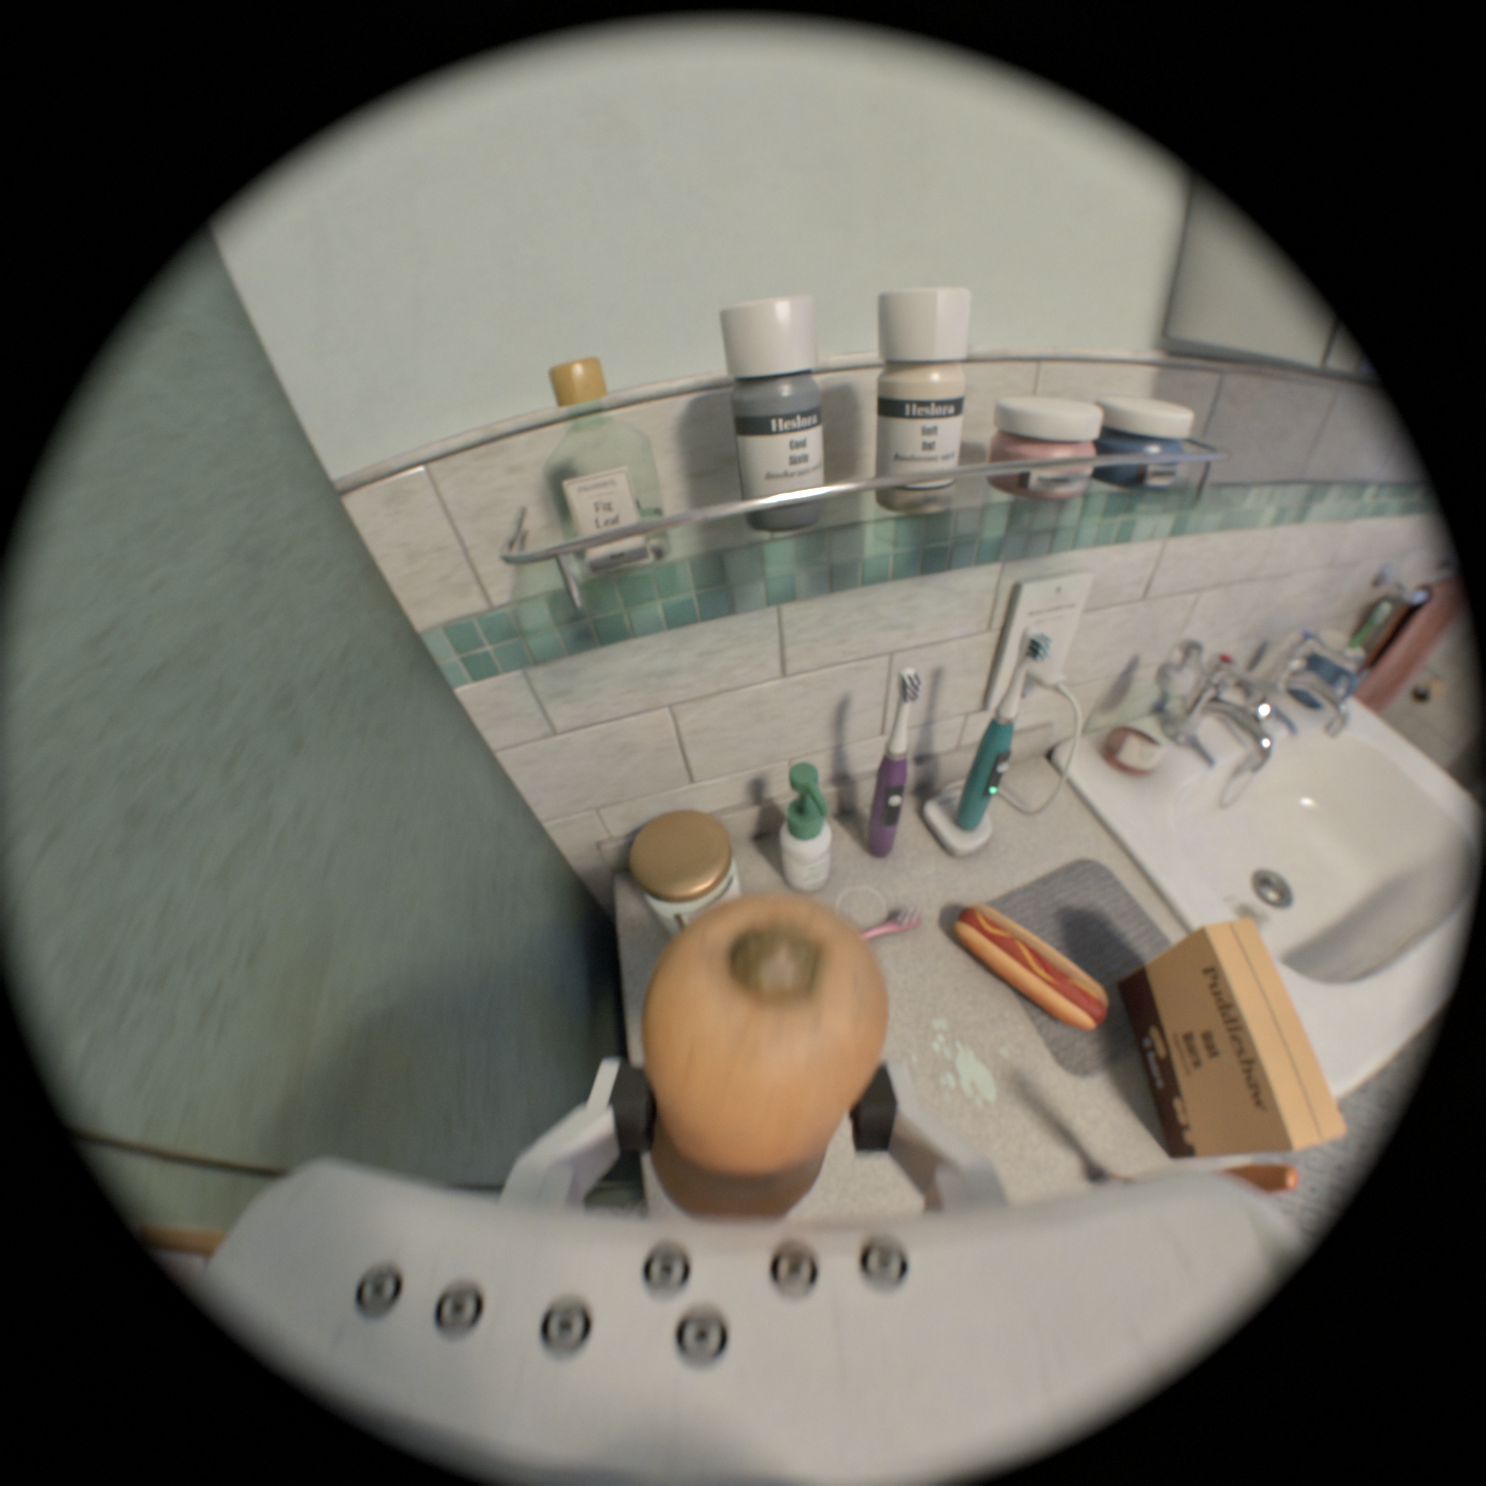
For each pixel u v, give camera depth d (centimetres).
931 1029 38.4
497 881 34.6
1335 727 44.9
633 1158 43.5
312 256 16.0
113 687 10.4
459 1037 24.2
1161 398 28.7
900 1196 30.3
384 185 14.9
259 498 17.4
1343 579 47.7
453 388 22.5
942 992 40.3
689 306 22.3
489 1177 22.0
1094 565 39.2
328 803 19.5
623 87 14.4
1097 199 19.5
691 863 39.9
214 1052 11.0
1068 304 24.2
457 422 23.8
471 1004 26.5
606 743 42.3
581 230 18.7
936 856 49.8
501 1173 23.1
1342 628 56.1
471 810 33.4
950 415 20.3
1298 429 31.3
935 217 20.3
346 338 19.2
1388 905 43.6
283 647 18.3
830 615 37.9
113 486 10.4
